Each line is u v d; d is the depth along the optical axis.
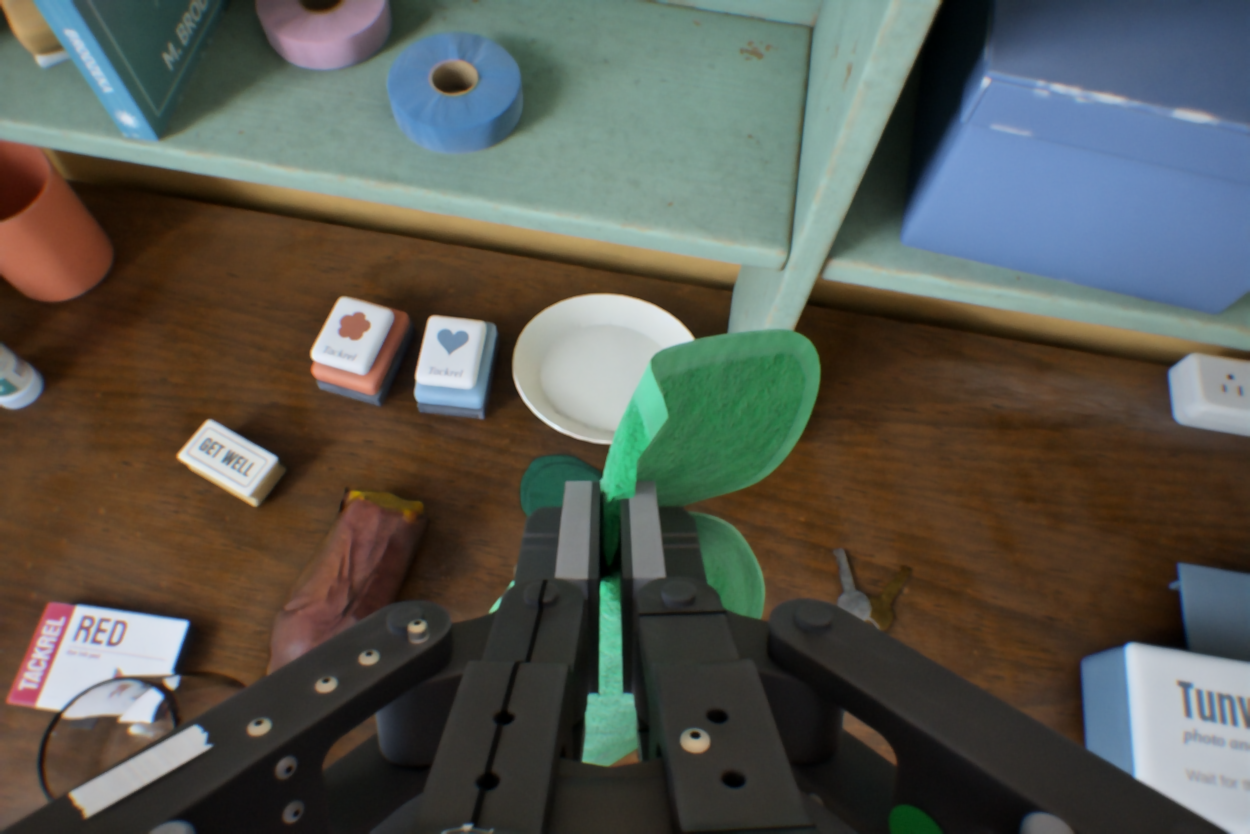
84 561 0.600
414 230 0.774
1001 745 0.095
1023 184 0.357
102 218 0.721
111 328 0.678
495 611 0.127
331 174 0.410
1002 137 0.338
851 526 0.639
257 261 0.711
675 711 0.092
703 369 0.179
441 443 0.651
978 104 0.323
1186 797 0.506
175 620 0.569
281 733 0.096
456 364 0.622
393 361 0.665
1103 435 0.682
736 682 0.097
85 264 0.669
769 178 0.422
